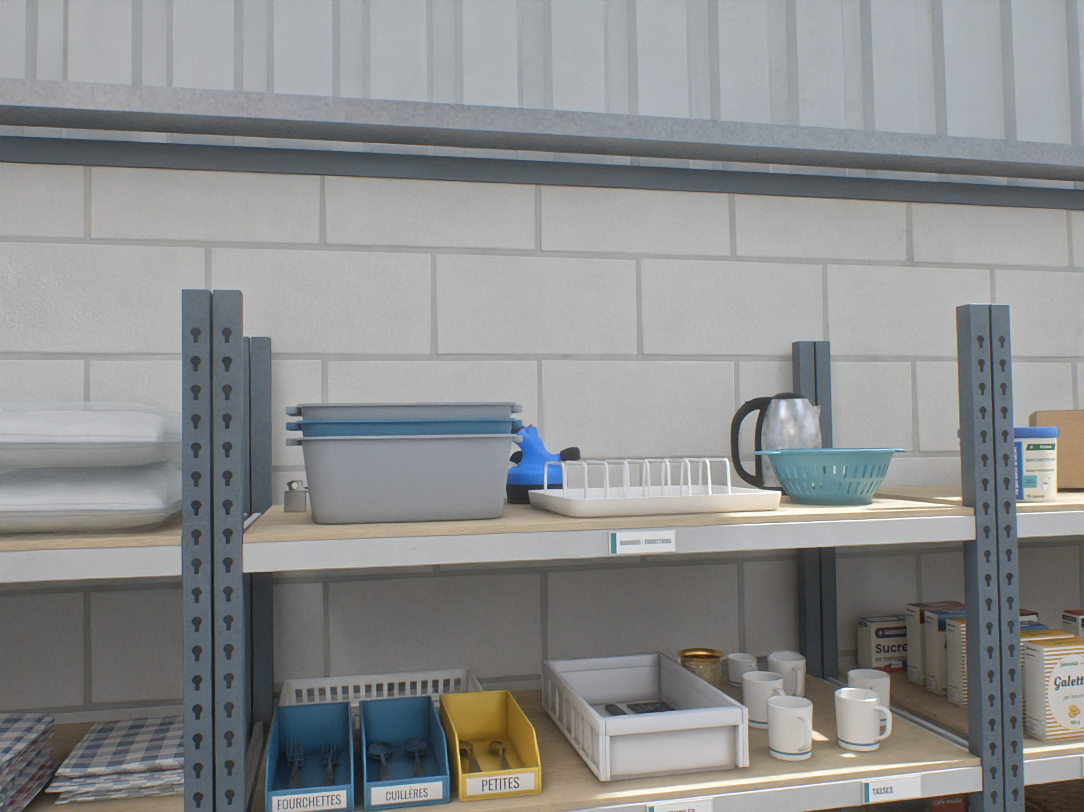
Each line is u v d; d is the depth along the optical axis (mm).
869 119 2222
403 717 1558
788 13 2193
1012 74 2306
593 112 1884
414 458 1362
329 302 1876
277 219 1860
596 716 1389
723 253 2064
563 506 1433
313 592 1846
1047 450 1554
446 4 2023
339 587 1858
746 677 1684
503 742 1567
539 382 1964
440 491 1374
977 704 1469
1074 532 1511
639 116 1905
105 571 1195
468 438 1376
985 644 1465
